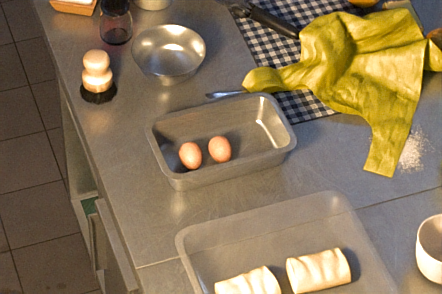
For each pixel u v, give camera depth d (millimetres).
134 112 2323
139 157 2245
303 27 2502
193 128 2264
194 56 2403
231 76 2398
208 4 2543
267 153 2175
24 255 3196
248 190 2199
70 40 2455
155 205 2168
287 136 2215
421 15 2540
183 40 2413
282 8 2540
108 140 2272
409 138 2298
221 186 2203
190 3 2543
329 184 2215
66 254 3202
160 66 2407
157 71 2397
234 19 2512
